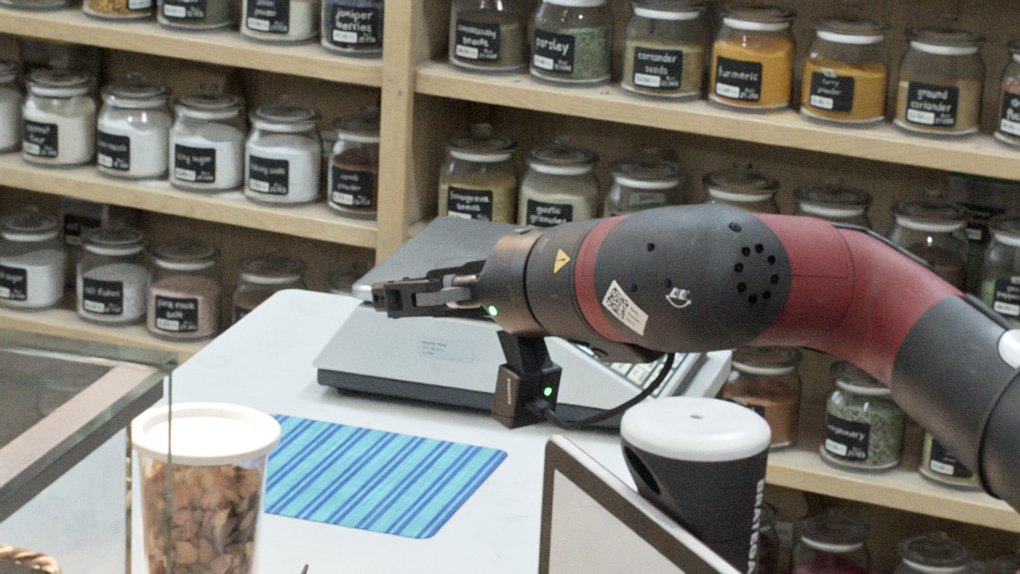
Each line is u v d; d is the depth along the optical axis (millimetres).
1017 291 3658
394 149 3952
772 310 1617
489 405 2807
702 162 4105
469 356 2792
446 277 2860
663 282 1603
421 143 4044
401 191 3966
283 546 2454
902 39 3923
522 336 1766
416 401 2863
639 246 1622
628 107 3806
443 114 4105
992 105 3893
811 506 4092
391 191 3973
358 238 4046
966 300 1649
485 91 3893
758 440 1392
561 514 1515
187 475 1953
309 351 3009
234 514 1932
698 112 3764
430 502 2575
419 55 3983
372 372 2830
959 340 1611
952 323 1622
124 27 4135
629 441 1399
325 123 4264
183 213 4164
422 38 3983
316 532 2491
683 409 1422
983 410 1575
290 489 2589
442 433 2770
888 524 4136
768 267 1607
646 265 1613
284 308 3161
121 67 4496
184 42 4082
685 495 1384
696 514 1386
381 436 2747
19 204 4657
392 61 3915
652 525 1409
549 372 1783
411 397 2831
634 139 4142
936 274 1687
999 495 1584
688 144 4107
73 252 4497
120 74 4500
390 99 3933
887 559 4153
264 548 2448
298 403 2838
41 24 4181
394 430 2771
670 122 3785
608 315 1648
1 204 4673
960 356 1603
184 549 1930
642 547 1422
